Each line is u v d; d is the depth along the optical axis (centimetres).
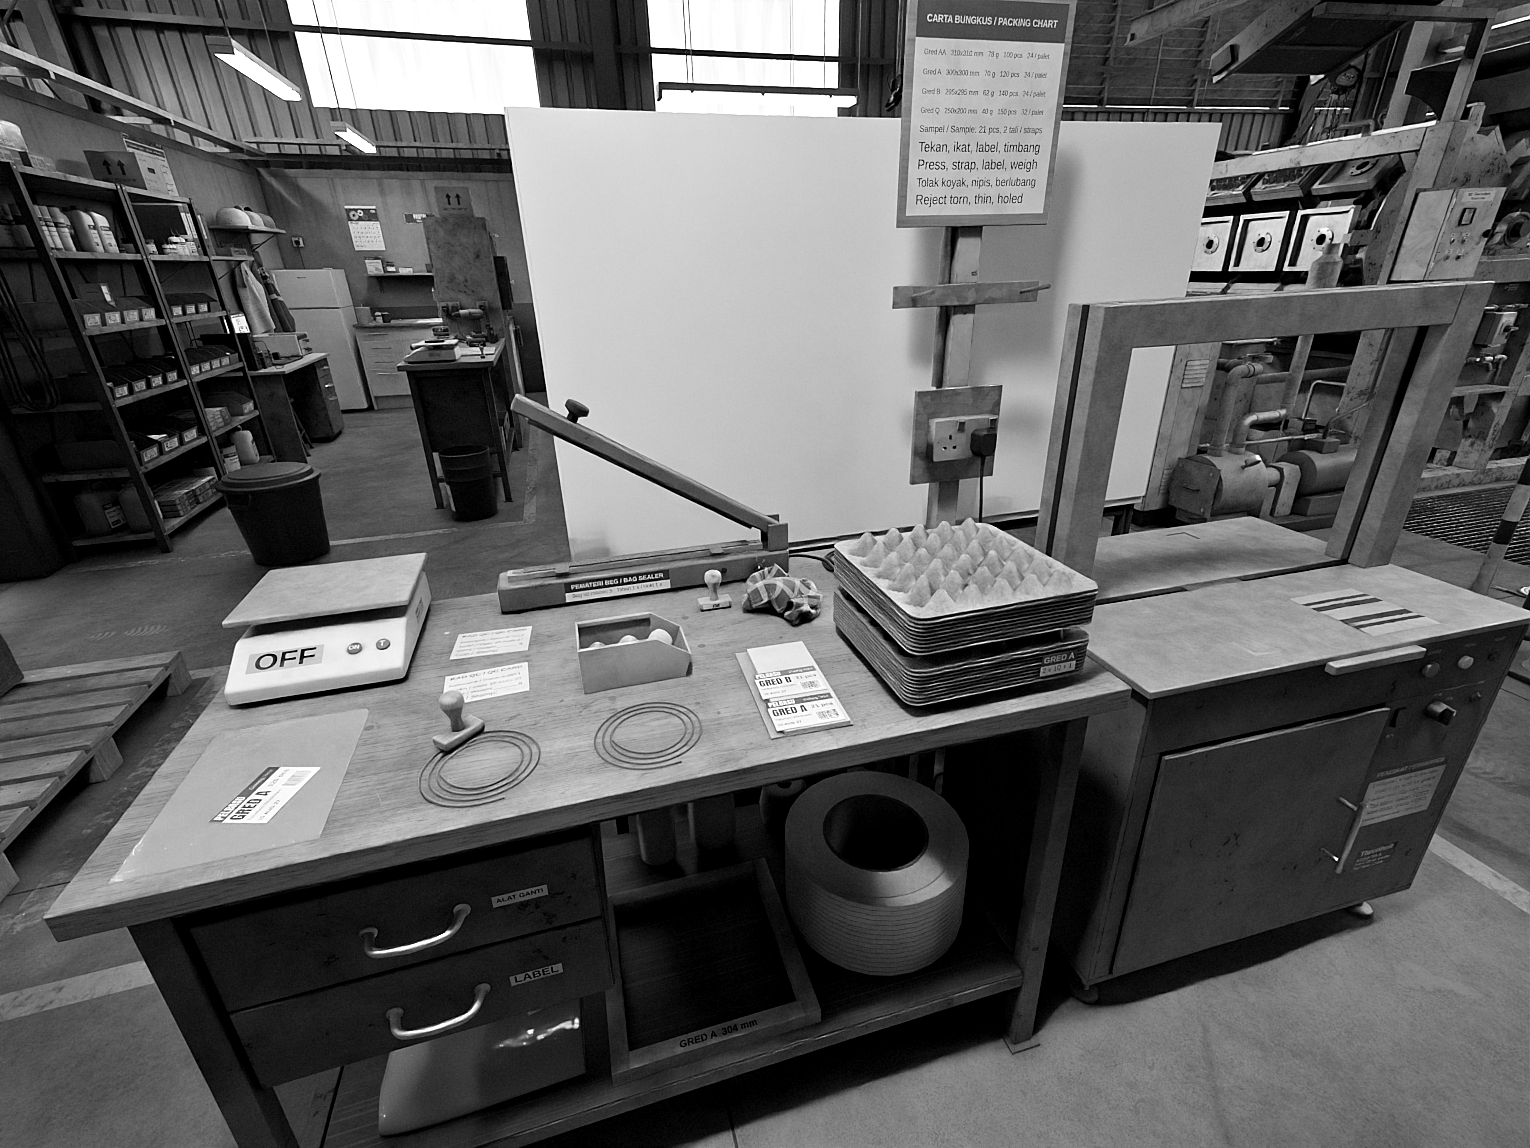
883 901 129.0
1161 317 118.3
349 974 92.8
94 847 200.1
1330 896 156.6
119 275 481.1
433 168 805.7
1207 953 161.2
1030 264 156.8
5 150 340.9
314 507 388.1
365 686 112.6
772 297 143.4
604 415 142.6
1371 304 129.3
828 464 160.9
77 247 396.5
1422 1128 130.1
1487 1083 136.9
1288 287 464.4
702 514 156.6
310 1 728.7
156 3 701.0
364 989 94.4
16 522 365.4
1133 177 156.2
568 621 131.3
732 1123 131.9
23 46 691.0
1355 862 153.9
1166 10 681.1
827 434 158.1
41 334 357.3
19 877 191.4
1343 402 418.2
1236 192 486.7
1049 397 171.1
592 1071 120.9
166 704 264.5
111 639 312.6
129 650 303.1
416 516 457.3
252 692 106.8
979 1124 130.8
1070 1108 133.0
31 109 423.7
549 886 96.5
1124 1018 148.0
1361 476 154.4
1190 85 1017.4
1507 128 560.4
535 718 103.4
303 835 83.3
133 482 390.2
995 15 123.4
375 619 117.3
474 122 800.4
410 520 450.2
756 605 129.8
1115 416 123.2
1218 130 157.8
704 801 156.5
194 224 502.2
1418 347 143.3
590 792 88.6
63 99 690.9
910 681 98.8
